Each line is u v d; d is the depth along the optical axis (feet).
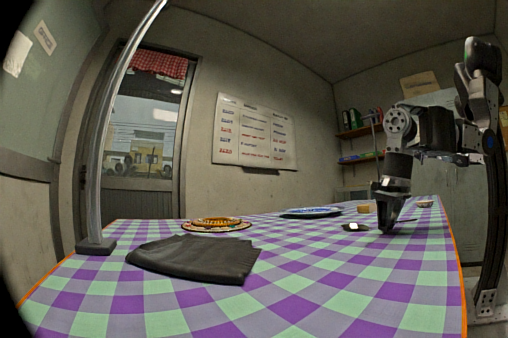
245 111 4.915
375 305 0.291
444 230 0.678
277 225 1.518
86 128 1.998
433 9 2.924
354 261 0.585
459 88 1.084
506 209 0.645
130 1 2.092
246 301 0.358
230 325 0.255
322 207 2.437
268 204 5.146
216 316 0.279
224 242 0.864
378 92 7.138
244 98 5.004
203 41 4.089
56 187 1.136
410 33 4.545
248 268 0.555
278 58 6.343
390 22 4.312
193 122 3.857
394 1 3.300
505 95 2.540
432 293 0.254
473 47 0.537
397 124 0.855
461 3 1.932
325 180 7.323
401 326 0.194
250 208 4.705
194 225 1.269
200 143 3.948
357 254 0.654
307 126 6.957
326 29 5.239
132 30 2.460
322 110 7.969
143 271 0.410
